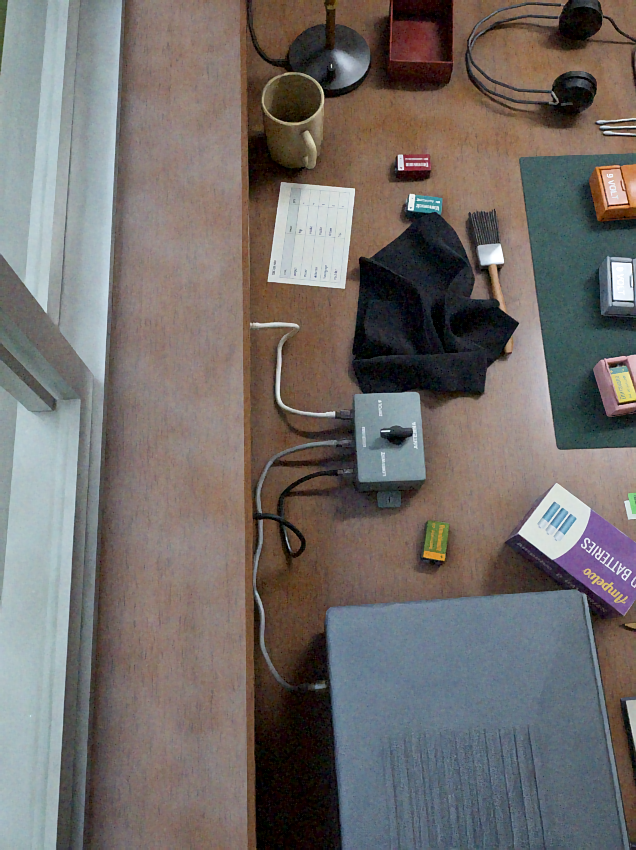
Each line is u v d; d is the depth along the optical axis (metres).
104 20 0.858
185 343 0.761
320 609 0.899
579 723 0.661
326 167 1.073
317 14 1.150
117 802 0.641
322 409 0.970
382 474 0.895
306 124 0.986
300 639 0.890
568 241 1.037
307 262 1.030
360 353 0.986
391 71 1.096
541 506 0.868
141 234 0.796
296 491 0.940
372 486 0.911
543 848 0.633
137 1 0.884
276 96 1.030
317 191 1.061
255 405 0.972
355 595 0.904
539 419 0.966
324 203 1.056
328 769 0.850
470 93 1.108
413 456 0.901
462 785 0.646
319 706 0.868
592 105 1.102
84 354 0.742
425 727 0.660
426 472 0.947
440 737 0.658
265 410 0.970
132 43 0.866
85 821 0.629
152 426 0.736
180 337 0.763
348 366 0.987
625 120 1.091
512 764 0.652
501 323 0.985
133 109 0.841
